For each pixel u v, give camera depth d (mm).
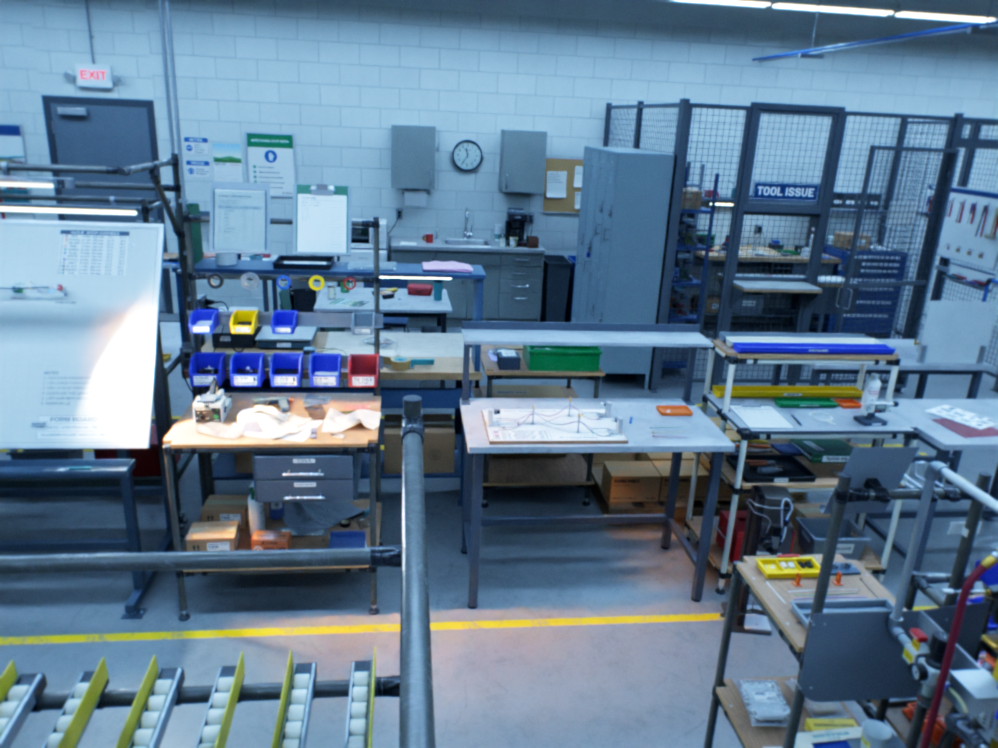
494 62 7915
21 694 1208
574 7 7906
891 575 4027
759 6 7160
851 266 6169
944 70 8473
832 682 2024
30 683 1240
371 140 8024
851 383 7107
